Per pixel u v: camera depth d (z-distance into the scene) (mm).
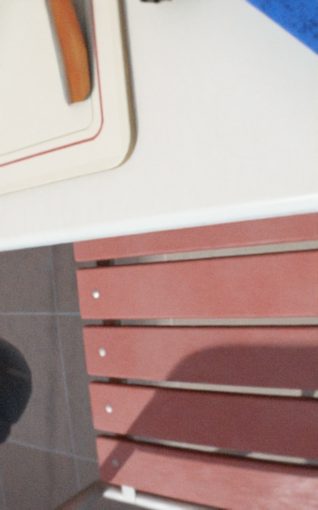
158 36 231
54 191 275
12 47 282
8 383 87
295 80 197
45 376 1494
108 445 705
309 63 193
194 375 616
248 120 209
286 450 554
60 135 264
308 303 530
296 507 550
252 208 213
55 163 267
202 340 607
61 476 1493
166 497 681
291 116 199
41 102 270
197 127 223
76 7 252
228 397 592
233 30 210
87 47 250
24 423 1569
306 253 528
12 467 1628
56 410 1479
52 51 264
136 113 241
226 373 591
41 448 1533
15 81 282
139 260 1267
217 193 220
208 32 216
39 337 1495
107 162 248
